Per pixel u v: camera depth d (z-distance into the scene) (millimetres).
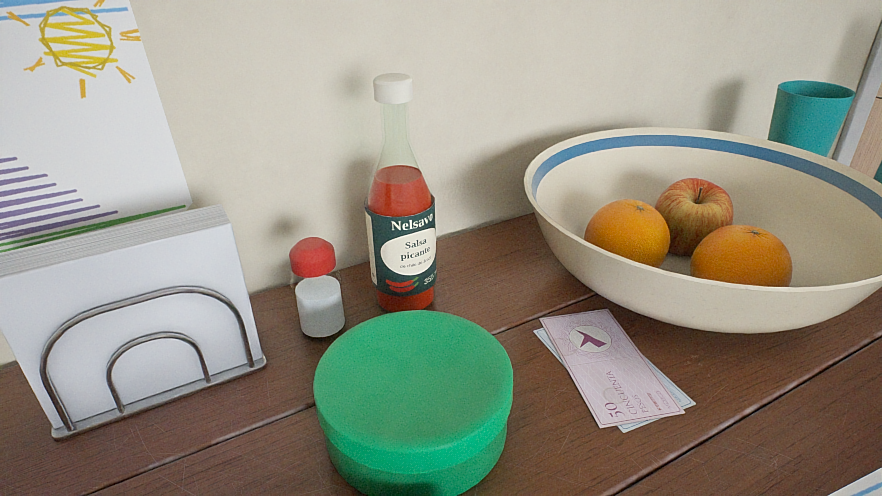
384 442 320
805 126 645
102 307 369
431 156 583
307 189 531
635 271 393
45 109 403
